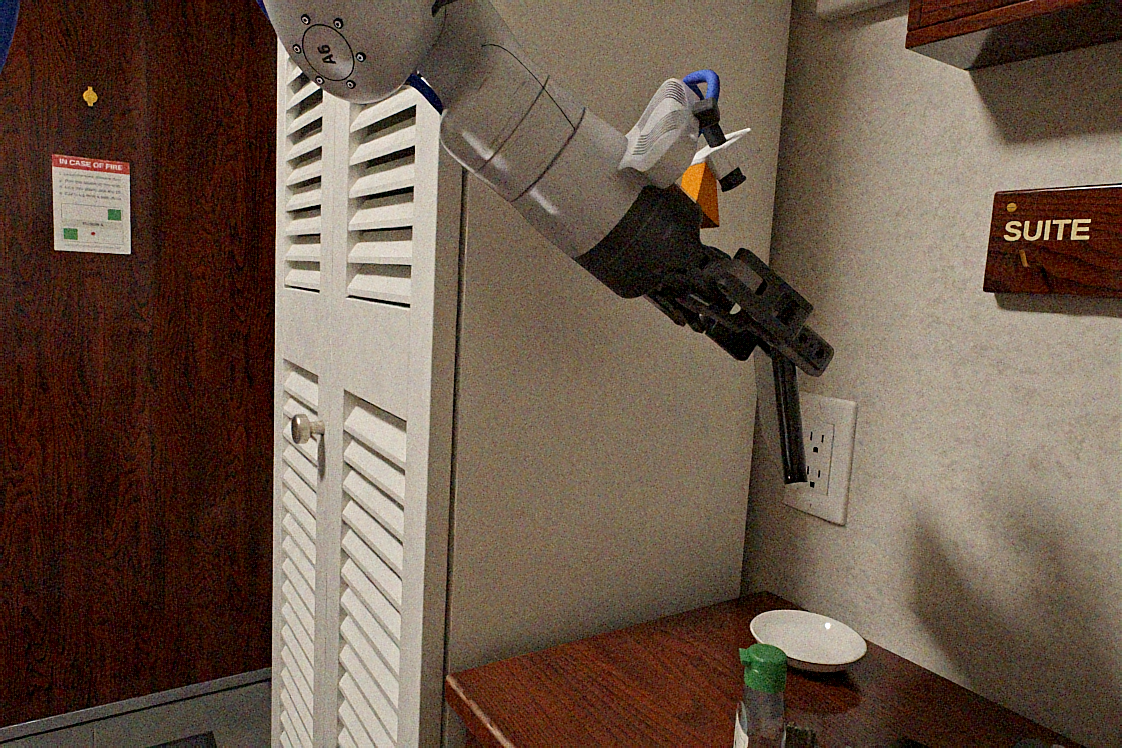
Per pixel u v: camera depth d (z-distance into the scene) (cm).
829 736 49.4
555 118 39.6
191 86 177.1
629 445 65.7
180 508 187.9
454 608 58.1
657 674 56.0
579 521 63.7
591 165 40.3
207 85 178.9
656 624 64.2
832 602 69.3
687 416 69.0
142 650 187.4
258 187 188.0
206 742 177.3
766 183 70.7
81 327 171.4
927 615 61.5
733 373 71.6
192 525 190.0
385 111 62.3
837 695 54.5
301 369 93.7
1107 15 45.1
